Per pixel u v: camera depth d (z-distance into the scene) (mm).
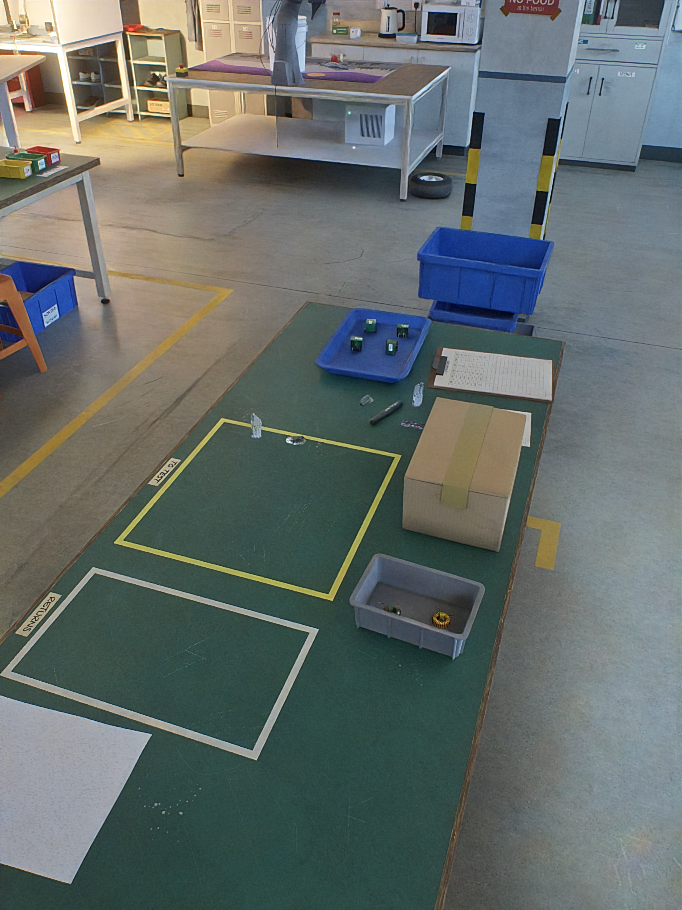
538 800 1828
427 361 2051
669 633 2255
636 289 4304
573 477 2871
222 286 4279
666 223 5221
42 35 6722
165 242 4828
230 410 1842
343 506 1551
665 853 1728
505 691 2082
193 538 1468
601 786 1859
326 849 986
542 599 2361
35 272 4030
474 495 1383
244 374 1984
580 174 6170
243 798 1041
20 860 969
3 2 7227
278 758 1091
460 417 1571
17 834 996
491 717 2014
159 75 7490
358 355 2070
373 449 1715
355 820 1018
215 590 1357
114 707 1157
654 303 4153
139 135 7064
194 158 6440
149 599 1338
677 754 1931
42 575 2423
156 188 5747
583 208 5466
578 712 2030
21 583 2393
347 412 1840
